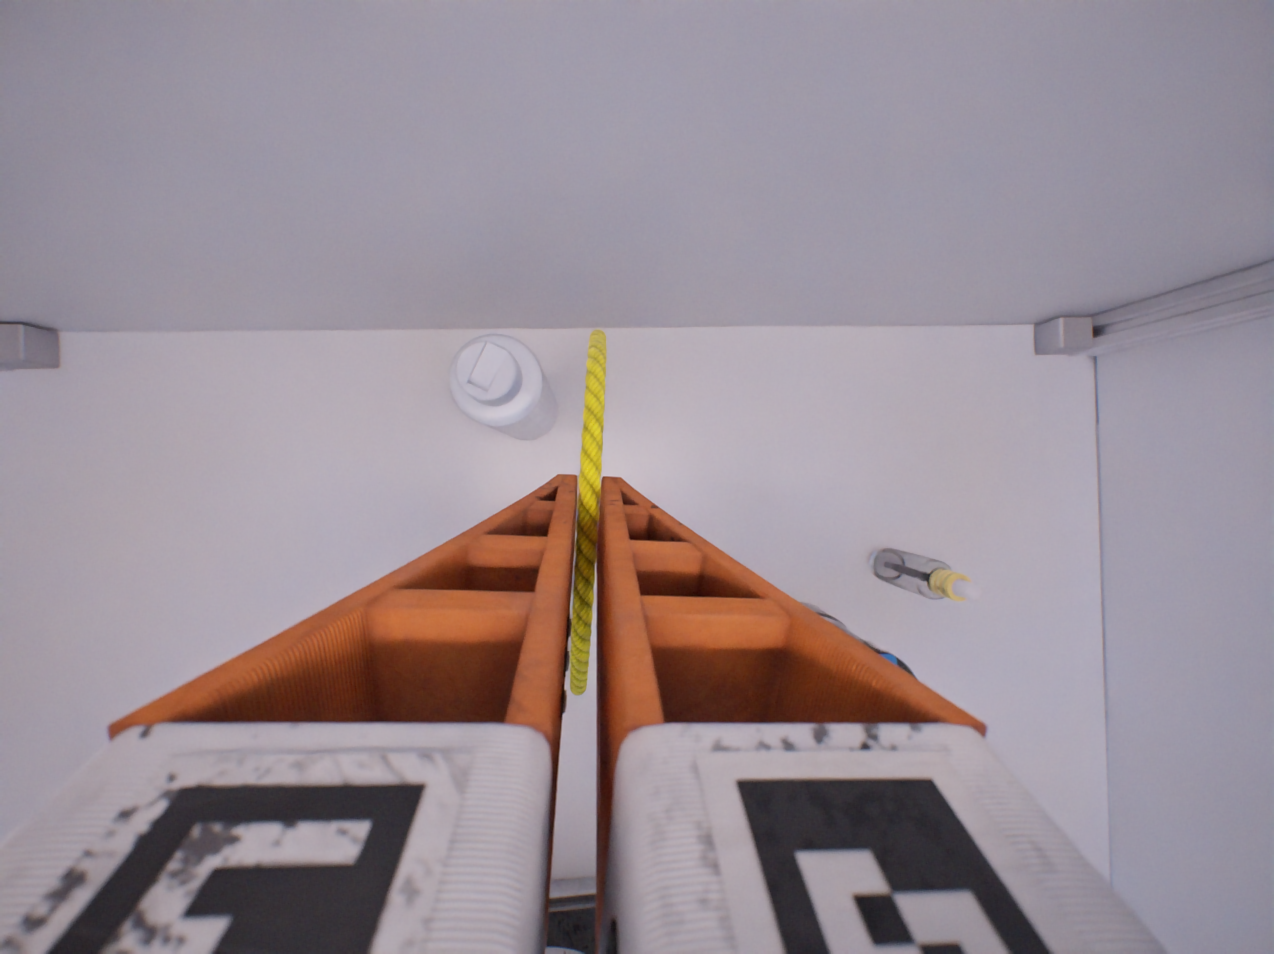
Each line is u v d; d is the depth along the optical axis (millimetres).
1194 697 398
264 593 400
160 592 393
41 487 386
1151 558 426
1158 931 430
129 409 391
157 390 393
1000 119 180
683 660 52
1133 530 439
